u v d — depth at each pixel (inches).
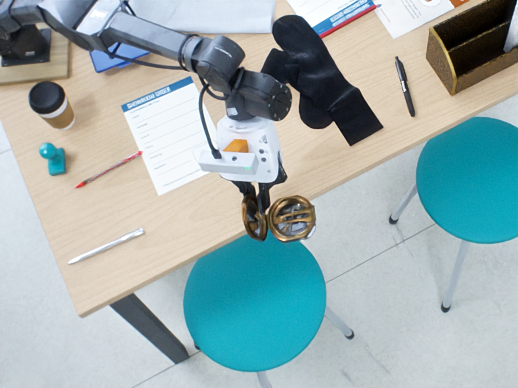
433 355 83.86
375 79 63.70
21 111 62.72
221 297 68.55
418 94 63.11
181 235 58.43
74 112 62.65
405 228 89.65
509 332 84.80
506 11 64.54
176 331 85.07
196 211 59.19
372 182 91.96
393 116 62.33
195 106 62.76
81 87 63.57
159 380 82.99
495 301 86.18
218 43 47.80
